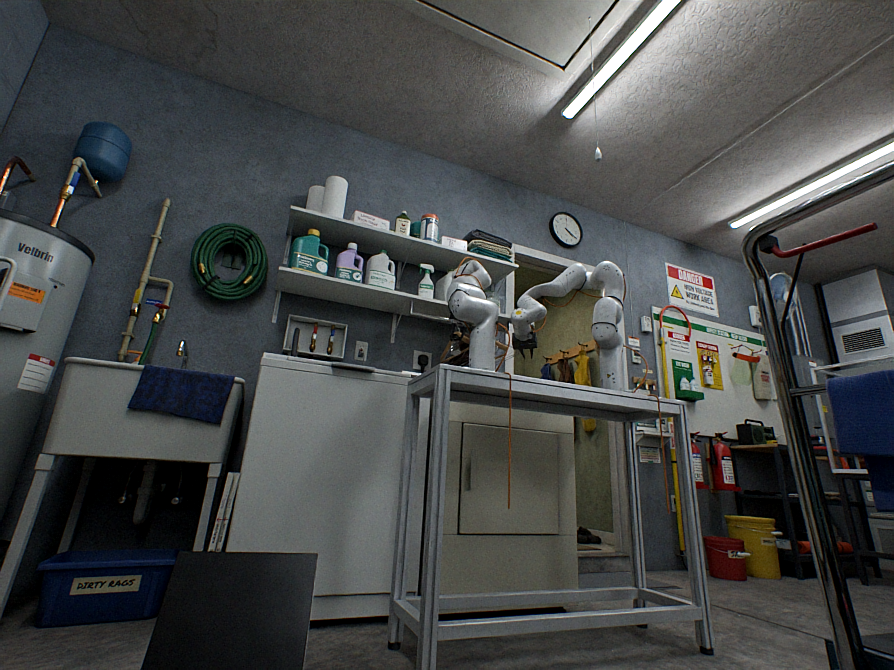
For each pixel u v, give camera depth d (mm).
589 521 3794
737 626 1867
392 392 1855
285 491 1596
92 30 2464
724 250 4298
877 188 3360
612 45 2378
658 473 3309
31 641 1348
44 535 1883
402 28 2346
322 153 2895
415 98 2775
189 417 1691
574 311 4492
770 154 3074
